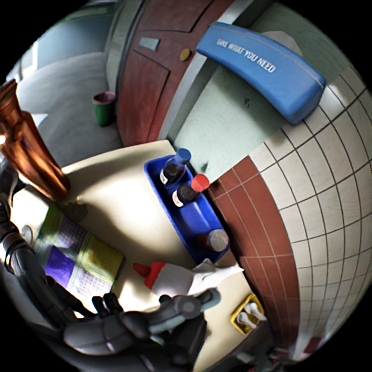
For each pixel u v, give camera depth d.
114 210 0.254
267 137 0.197
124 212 0.263
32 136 0.062
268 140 0.198
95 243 0.193
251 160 0.247
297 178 0.170
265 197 0.245
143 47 0.317
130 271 0.213
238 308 0.242
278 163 0.197
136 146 0.348
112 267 0.185
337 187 0.095
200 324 0.057
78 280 0.139
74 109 0.998
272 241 0.250
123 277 0.200
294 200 0.185
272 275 0.258
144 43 0.287
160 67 0.297
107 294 0.093
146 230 0.268
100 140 1.034
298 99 0.064
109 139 1.084
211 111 0.281
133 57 0.416
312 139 0.121
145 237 0.261
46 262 0.111
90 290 0.141
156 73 0.328
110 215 0.246
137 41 0.327
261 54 0.061
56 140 0.778
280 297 0.226
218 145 0.308
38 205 0.153
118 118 1.074
